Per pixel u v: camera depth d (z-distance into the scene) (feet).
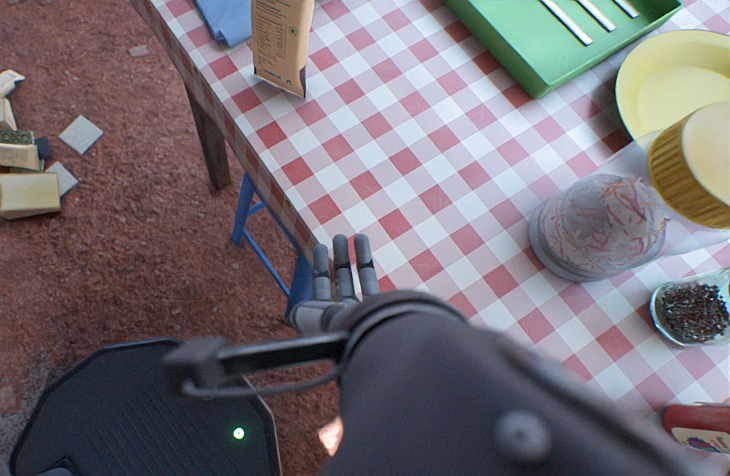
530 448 0.213
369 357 0.427
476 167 1.570
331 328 0.712
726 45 1.622
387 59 1.698
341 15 1.756
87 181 4.269
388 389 0.332
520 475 0.221
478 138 1.601
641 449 0.241
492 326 1.416
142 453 2.819
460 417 0.253
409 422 0.283
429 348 0.314
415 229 1.509
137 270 4.025
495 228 1.507
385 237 1.502
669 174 0.988
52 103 4.500
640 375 1.372
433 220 1.517
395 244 1.495
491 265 1.472
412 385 0.301
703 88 1.636
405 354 0.377
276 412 3.681
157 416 2.879
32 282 4.002
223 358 0.516
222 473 2.783
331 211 1.529
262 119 1.630
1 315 3.916
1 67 4.631
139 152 4.355
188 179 4.266
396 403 0.306
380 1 1.773
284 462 3.571
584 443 0.209
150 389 2.925
